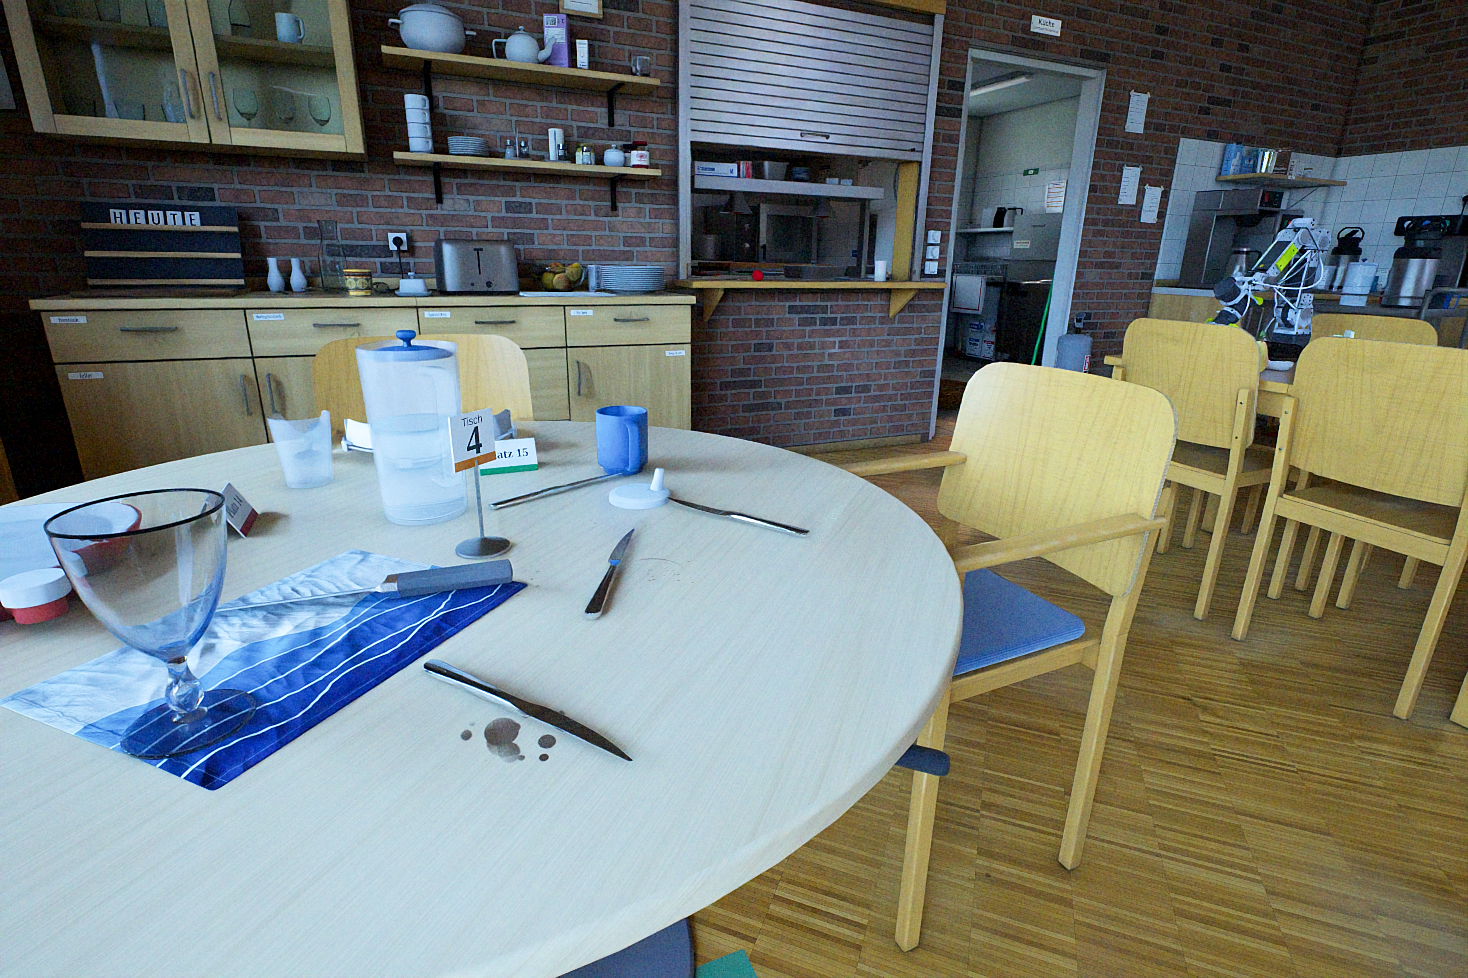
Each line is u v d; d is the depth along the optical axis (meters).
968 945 1.138
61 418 2.594
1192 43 4.265
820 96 3.385
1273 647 2.048
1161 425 1.074
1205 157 4.560
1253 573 2.015
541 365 2.771
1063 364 4.387
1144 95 4.220
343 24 2.377
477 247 2.655
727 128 3.250
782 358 3.732
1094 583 1.174
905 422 4.185
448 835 0.413
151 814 0.423
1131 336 2.266
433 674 0.562
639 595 0.707
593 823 0.424
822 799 0.448
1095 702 1.185
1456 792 1.491
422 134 2.656
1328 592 2.196
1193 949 1.138
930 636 0.642
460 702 0.535
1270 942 1.152
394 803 0.436
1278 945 1.147
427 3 2.539
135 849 0.398
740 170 3.650
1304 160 4.838
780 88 3.297
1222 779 1.517
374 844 0.406
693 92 3.145
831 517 0.931
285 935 0.351
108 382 2.240
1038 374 1.303
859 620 0.668
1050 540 0.992
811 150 3.443
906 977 1.085
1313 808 1.440
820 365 3.837
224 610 0.637
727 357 3.601
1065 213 4.365
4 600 0.588
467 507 0.940
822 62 3.343
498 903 0.371
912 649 0.620
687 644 0.621
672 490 1.024
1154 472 1.077
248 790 0.444
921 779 1.027
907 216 3.846
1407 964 1.119
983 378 1.389
